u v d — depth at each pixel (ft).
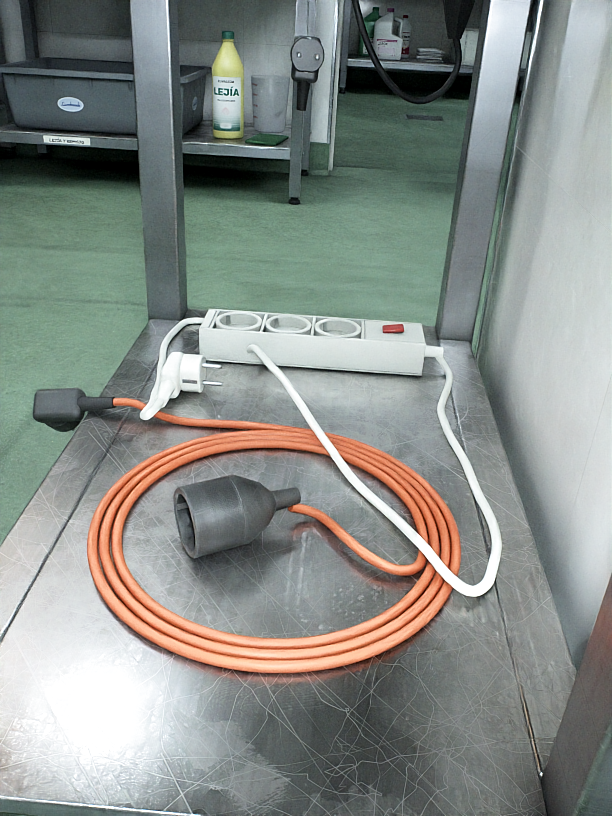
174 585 1.535
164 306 2.764
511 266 2.457
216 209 6.411
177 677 1.329
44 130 6.663
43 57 7.378
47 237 5.457
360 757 1.206
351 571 1.601
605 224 1.605
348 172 8.091
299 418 2.174
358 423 2.165
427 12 15.941
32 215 5.959
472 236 2.557
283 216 6.316
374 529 1.732
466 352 2.652
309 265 5.183
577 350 1.727
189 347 2.572
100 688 1.300
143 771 1.165
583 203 1.763
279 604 1.502
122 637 1.405
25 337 3.892
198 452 1.947
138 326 4.093
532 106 2.333
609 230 1.578
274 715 1.269
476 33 14.587
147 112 2.426
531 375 2.110
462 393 2.368
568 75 1.965
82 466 1.901
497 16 2.222
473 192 2.483
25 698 1.274
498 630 1.469
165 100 2.404
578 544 1.623
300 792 1.148
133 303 4.390
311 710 1.282
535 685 1.354
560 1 2.096
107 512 1.704
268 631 1.437
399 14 15.996
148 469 1.865
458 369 2.524
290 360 2.454
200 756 1.193
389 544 1.687
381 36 14.957
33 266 4.880
